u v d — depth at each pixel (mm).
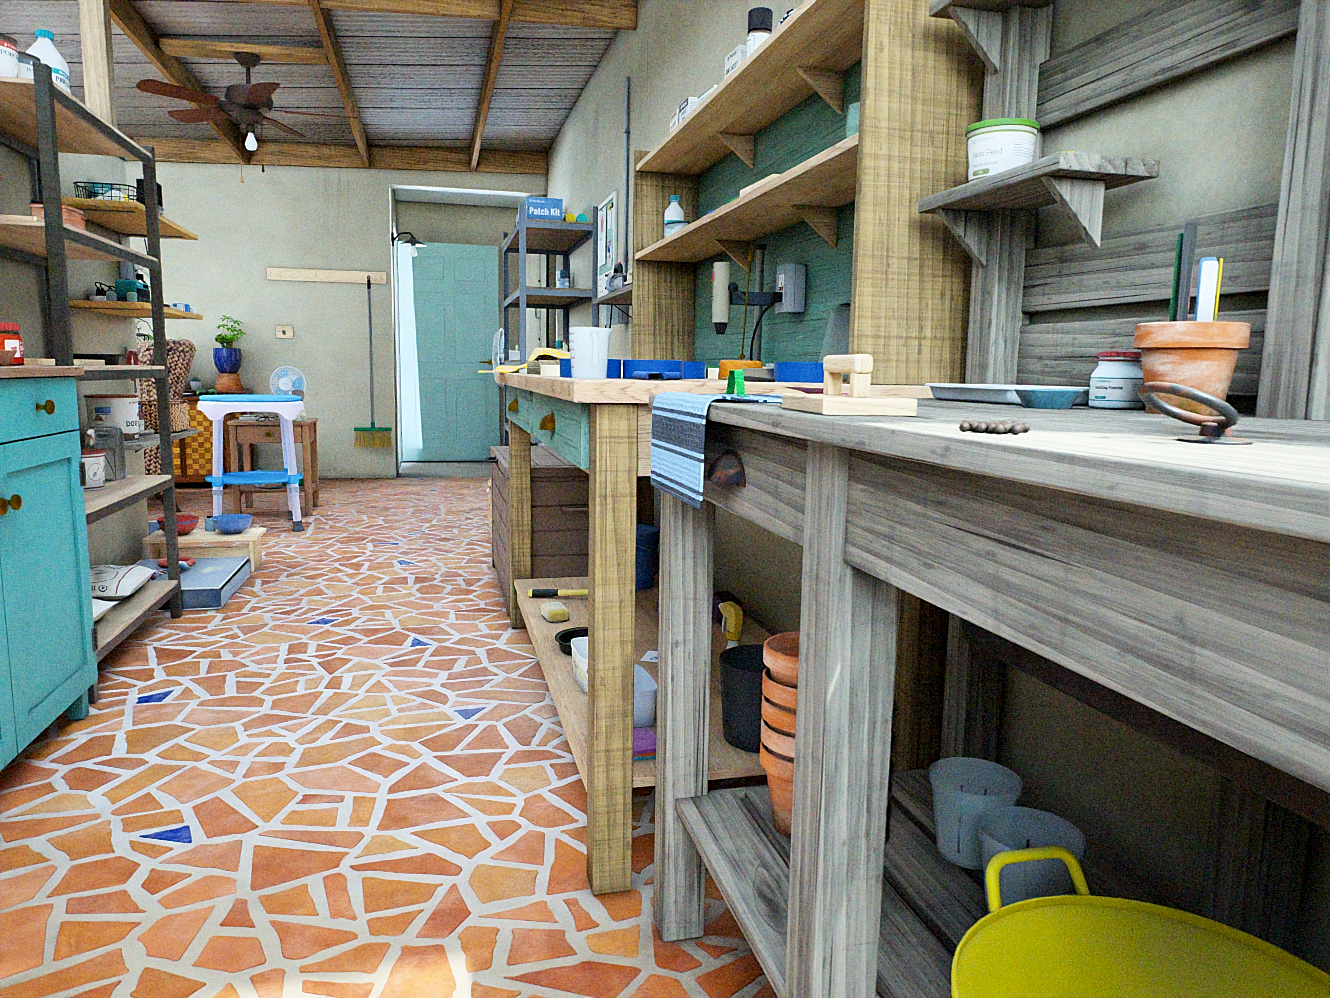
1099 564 499
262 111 4686
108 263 3638
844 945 874
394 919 1511
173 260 6788
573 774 2064
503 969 1393
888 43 1475
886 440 669
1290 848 1001
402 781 2013
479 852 1727
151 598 2981
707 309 3115
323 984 1349
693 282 3247
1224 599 420
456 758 2136
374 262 7137
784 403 945
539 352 2720
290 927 1484
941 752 1614
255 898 1565
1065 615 527
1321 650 374
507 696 2545
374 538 4816
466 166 7165
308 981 1355
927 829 1350
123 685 2572
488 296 8558
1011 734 1535
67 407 2191
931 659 1688
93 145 2855
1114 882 1209
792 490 925
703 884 1464
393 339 7349
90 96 3705
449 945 1448
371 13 4277
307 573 3986
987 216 1444
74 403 2234
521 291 5103
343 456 7291
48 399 2027
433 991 1339
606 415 1470
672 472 1234
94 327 3474
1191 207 1152
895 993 985
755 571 2748
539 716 2407
